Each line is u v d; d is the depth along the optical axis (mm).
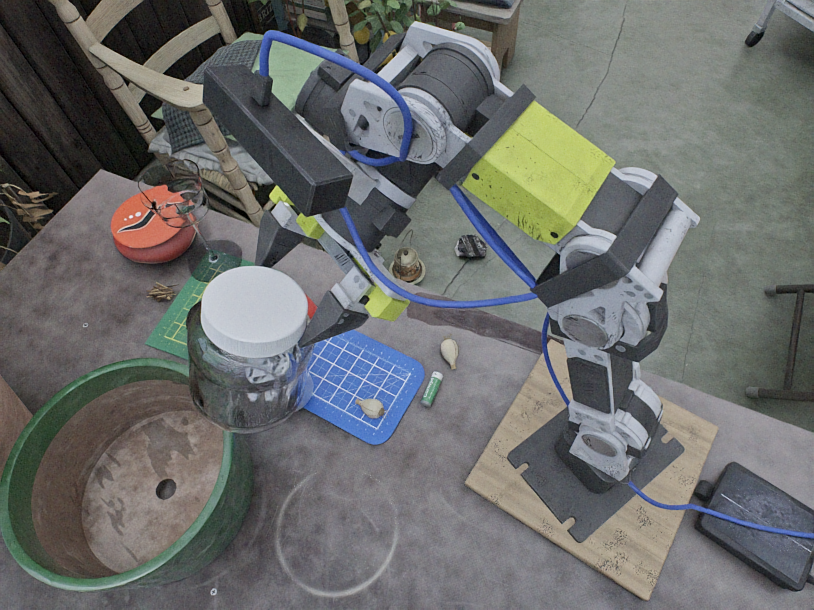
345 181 329
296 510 695
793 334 1569
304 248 900
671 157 2015
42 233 937
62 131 1640
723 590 633
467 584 647
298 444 738
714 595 631
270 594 649
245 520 692
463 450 725
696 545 658
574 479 679
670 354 1628
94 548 671
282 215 499
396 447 731
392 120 371
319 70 422
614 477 620
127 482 711
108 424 713
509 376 774
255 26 2287
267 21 2393
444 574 653
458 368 784
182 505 694
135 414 732
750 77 2212
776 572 614
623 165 2004
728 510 647
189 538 556
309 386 748
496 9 1952
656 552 643
